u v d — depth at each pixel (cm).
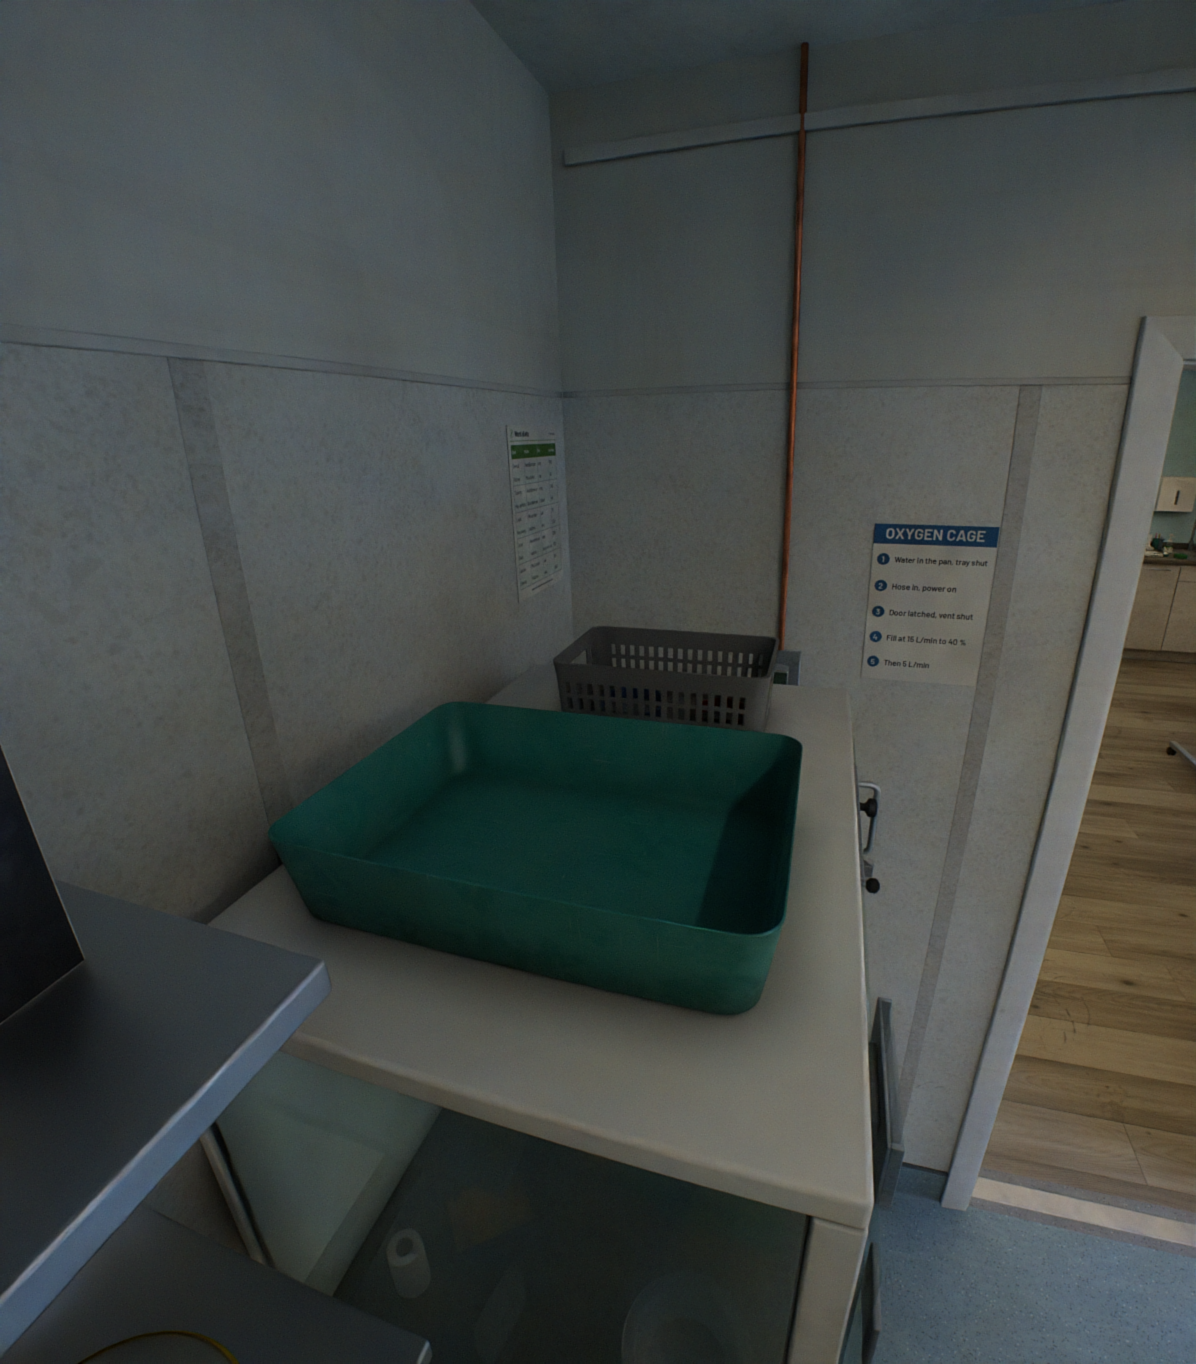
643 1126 35.5
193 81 48.4
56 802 43.7
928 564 114.6
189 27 47.5
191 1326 40.8
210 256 51.7
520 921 43.8
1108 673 110.0
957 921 135.2
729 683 75.9
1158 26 82.3
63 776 44.1
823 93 96.8
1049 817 120.9
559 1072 39.0
